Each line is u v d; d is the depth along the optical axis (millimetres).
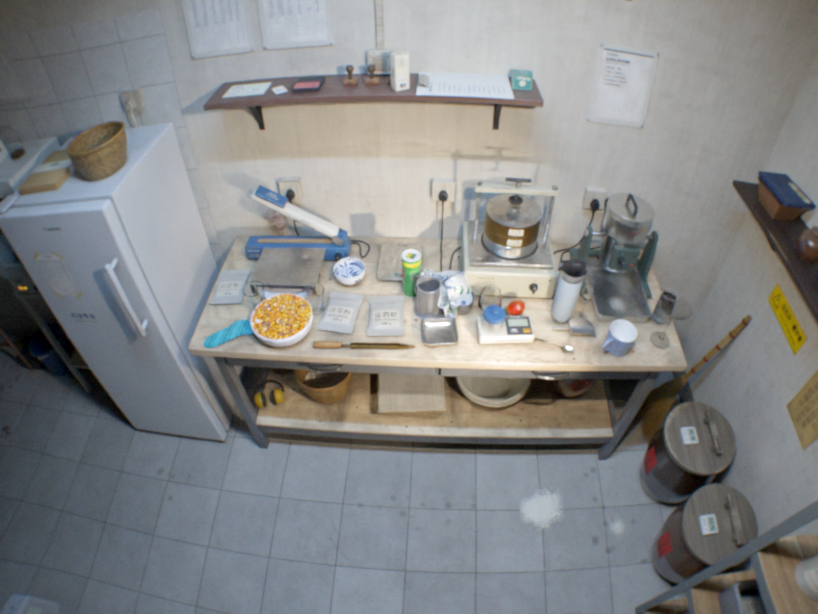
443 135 1770
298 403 2269
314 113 1722
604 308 1831
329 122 1748
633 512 2106
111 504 2098
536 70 1557
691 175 1791
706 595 1352
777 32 1314
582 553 1990
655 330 1757
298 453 2358
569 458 2324
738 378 1938
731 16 1301
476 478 2270
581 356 1682
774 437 1611
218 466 2293
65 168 1456
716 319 2174
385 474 2288
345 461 2334
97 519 2032
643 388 1851
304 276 1856
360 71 1598
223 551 1994
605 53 1475
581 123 1689
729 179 1777
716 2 1277
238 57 1553
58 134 1742
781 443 1559
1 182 1459
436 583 1928
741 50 1379
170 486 2200
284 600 1857
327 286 1922
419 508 2171
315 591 1894
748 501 1654
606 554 1976
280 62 1573
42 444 2292
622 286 1912
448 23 1458
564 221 2018
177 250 1838
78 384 2594
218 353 1720
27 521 1977
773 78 1430
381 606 1856
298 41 1509
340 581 1930
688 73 1481
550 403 2259
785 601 973
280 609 1827
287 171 1908
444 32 1482
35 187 1397
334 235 1935
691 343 2434
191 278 1975
